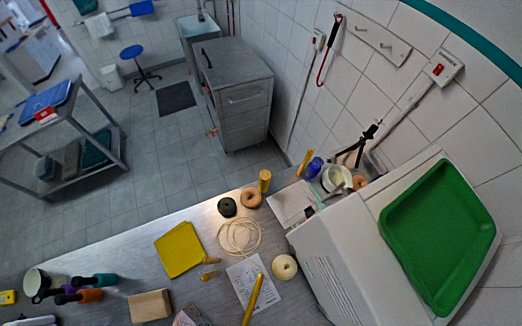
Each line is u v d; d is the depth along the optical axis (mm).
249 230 640
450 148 462
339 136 977
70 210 1431
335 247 287
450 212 316
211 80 1058
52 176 1358
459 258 269
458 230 297
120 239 583
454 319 259
